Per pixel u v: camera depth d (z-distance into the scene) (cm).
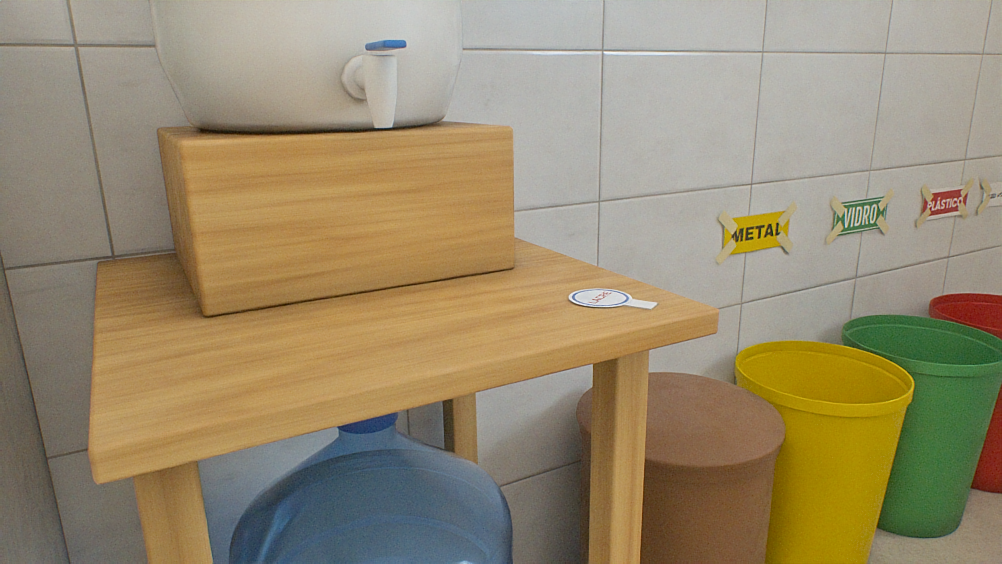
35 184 64.8
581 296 53.2
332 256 53.3
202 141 47.2
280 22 48.0
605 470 58.2
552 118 90.0
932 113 129.2
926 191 133.5
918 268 139.2
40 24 62.1
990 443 128.4
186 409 35.7
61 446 71.1
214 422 34.5
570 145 92.3
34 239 65.8
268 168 49.5
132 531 76.7
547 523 106.7
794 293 122.2
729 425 84.3
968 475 115.7
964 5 126.1
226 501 81.0
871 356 112.2
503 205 59.5
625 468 57.7
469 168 57.1
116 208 68.4
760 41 104.2
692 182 104.4
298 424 36.5
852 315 132.2
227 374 40.0
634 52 93.7
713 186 106.7
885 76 120.1
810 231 120.3
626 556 60.4
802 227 119.1
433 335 45.7
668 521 82.7
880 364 110.8
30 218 65.2
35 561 56.6
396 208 54.9
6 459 52.5
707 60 100.2
